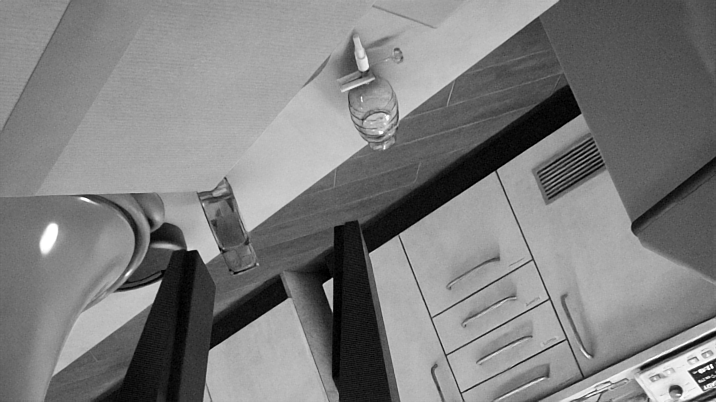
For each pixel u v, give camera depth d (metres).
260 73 0.438
